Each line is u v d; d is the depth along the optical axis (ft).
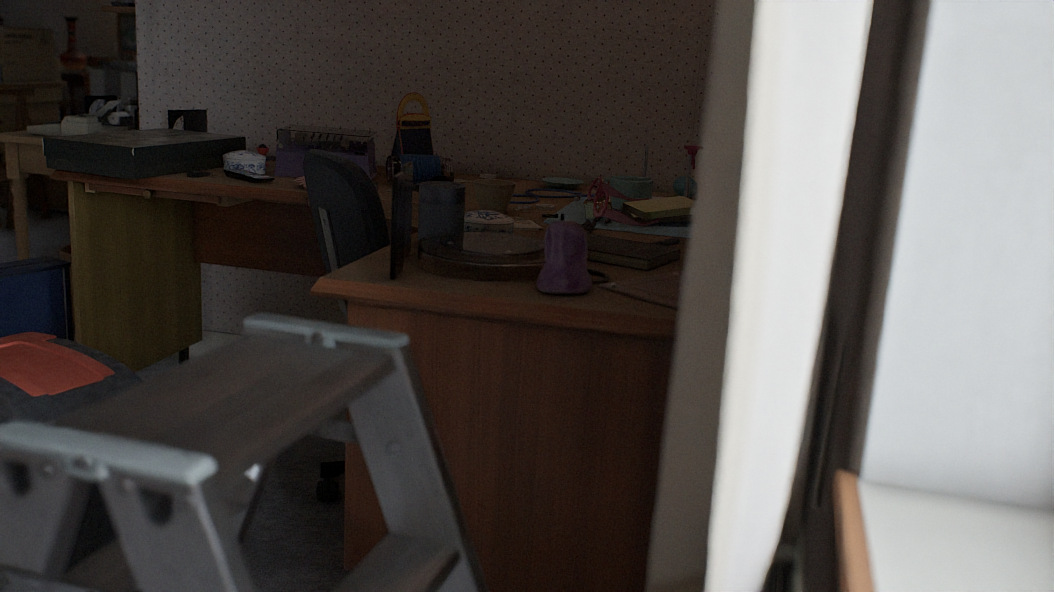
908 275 3.033
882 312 3.168
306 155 7.106
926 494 3.145
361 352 3.794
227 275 10.795
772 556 3.441
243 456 2.821
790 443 2.655
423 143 9.434
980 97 2.875
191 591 2.648
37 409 5.445
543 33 9.385
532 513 5.521
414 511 3.902
